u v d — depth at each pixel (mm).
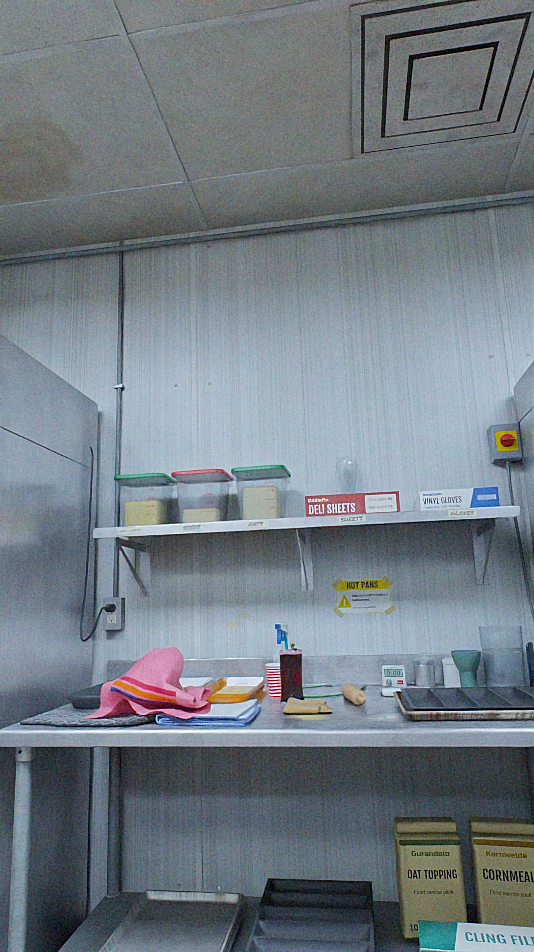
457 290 2336
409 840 1741
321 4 1593
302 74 1811
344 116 1976
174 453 2380
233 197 2356
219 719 1500
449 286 2344
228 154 2127
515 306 2289
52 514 2003
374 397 2302
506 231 2353
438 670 2040
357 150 2116
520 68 1798
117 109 1916
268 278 2468
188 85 1836
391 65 1764
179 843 2095
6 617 1707
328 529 2230
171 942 1660
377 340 2345
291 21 1643
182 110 1929
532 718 1433
